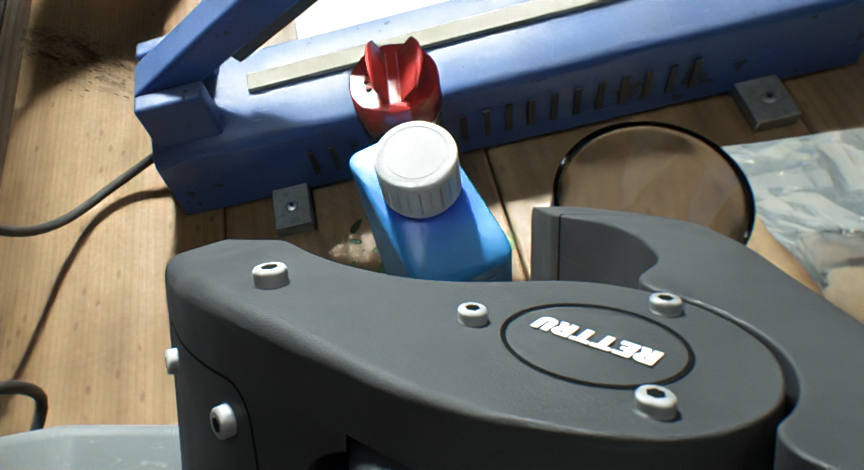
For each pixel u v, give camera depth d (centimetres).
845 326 9.4
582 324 9.8
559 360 8.9
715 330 9.5
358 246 45.6
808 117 43.0
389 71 36.5
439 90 36.1
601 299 10.6
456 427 8.1
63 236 52.0
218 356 11.8
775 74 43.8
